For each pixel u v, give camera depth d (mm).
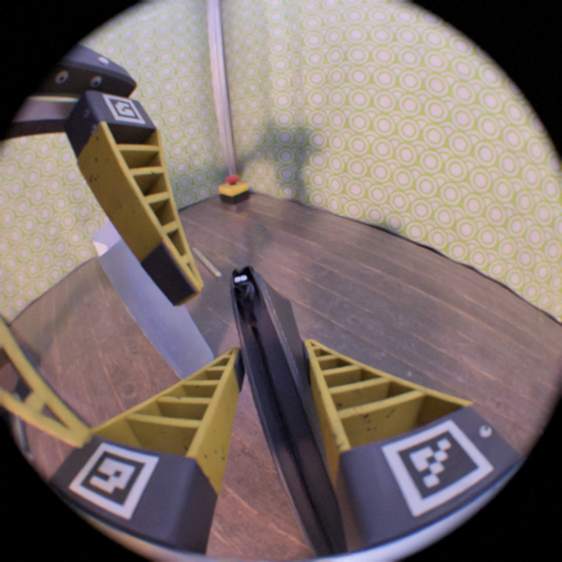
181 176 645
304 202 627
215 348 290
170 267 63
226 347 291
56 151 303
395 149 383
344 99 375
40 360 248
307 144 510
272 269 413
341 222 541
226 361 92
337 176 511
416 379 228
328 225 531
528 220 231
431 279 363
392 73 277
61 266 439
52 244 398
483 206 300
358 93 349
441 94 238
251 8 300
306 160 541
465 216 337
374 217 517
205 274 414
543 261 222
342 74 336
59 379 229
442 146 305
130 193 56
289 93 459
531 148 155
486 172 259
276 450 68
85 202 440
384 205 480
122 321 331
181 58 407
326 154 502
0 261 265
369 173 456
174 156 593
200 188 710
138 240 62
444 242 409
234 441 196
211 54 447
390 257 421
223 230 544
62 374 237
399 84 285
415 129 324
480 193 289
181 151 597
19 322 319
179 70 430
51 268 410
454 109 243
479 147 244
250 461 178
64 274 453
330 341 289
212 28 370
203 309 347
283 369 85
